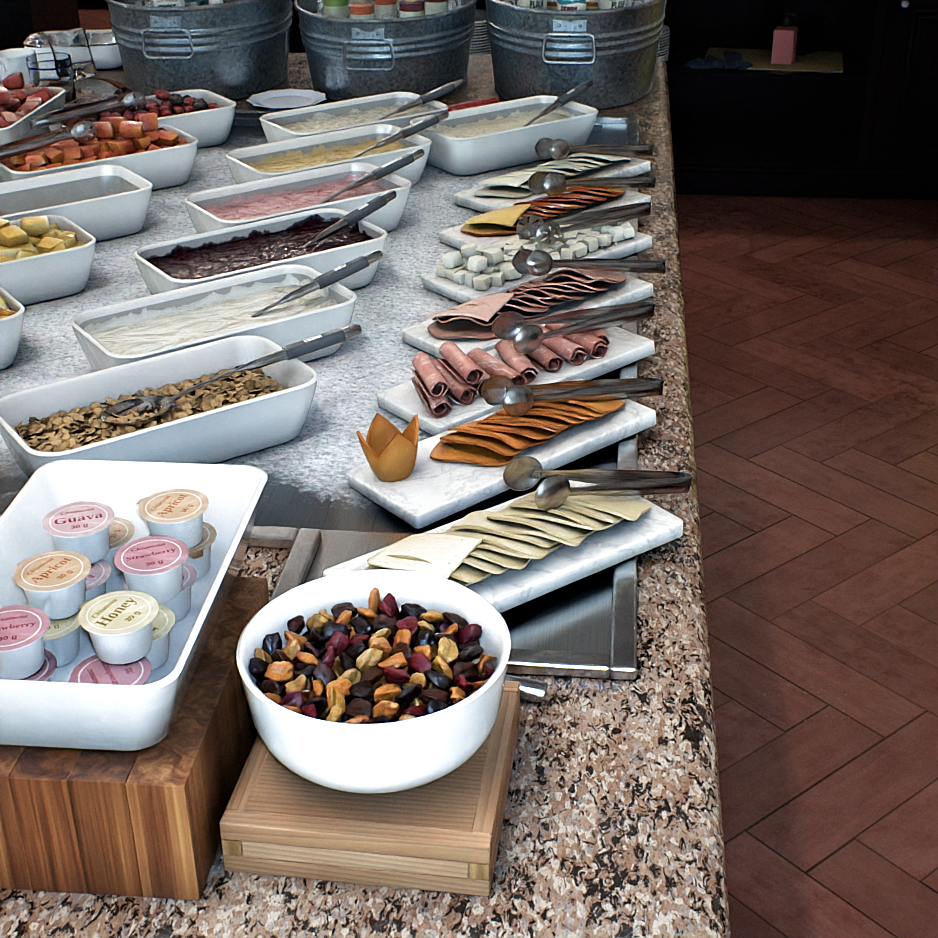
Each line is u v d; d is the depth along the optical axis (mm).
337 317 1755
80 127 2352
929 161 5253
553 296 1809
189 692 996
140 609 965
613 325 1719
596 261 1885
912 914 2163
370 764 920
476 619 1037
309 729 912
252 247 1998
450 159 2464
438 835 947
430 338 1789
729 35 5561
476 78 3098
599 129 2735
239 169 2319
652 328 1834
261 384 1621
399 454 1431
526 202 2169
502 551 1243
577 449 1486
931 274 4602
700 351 4070
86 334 1673
